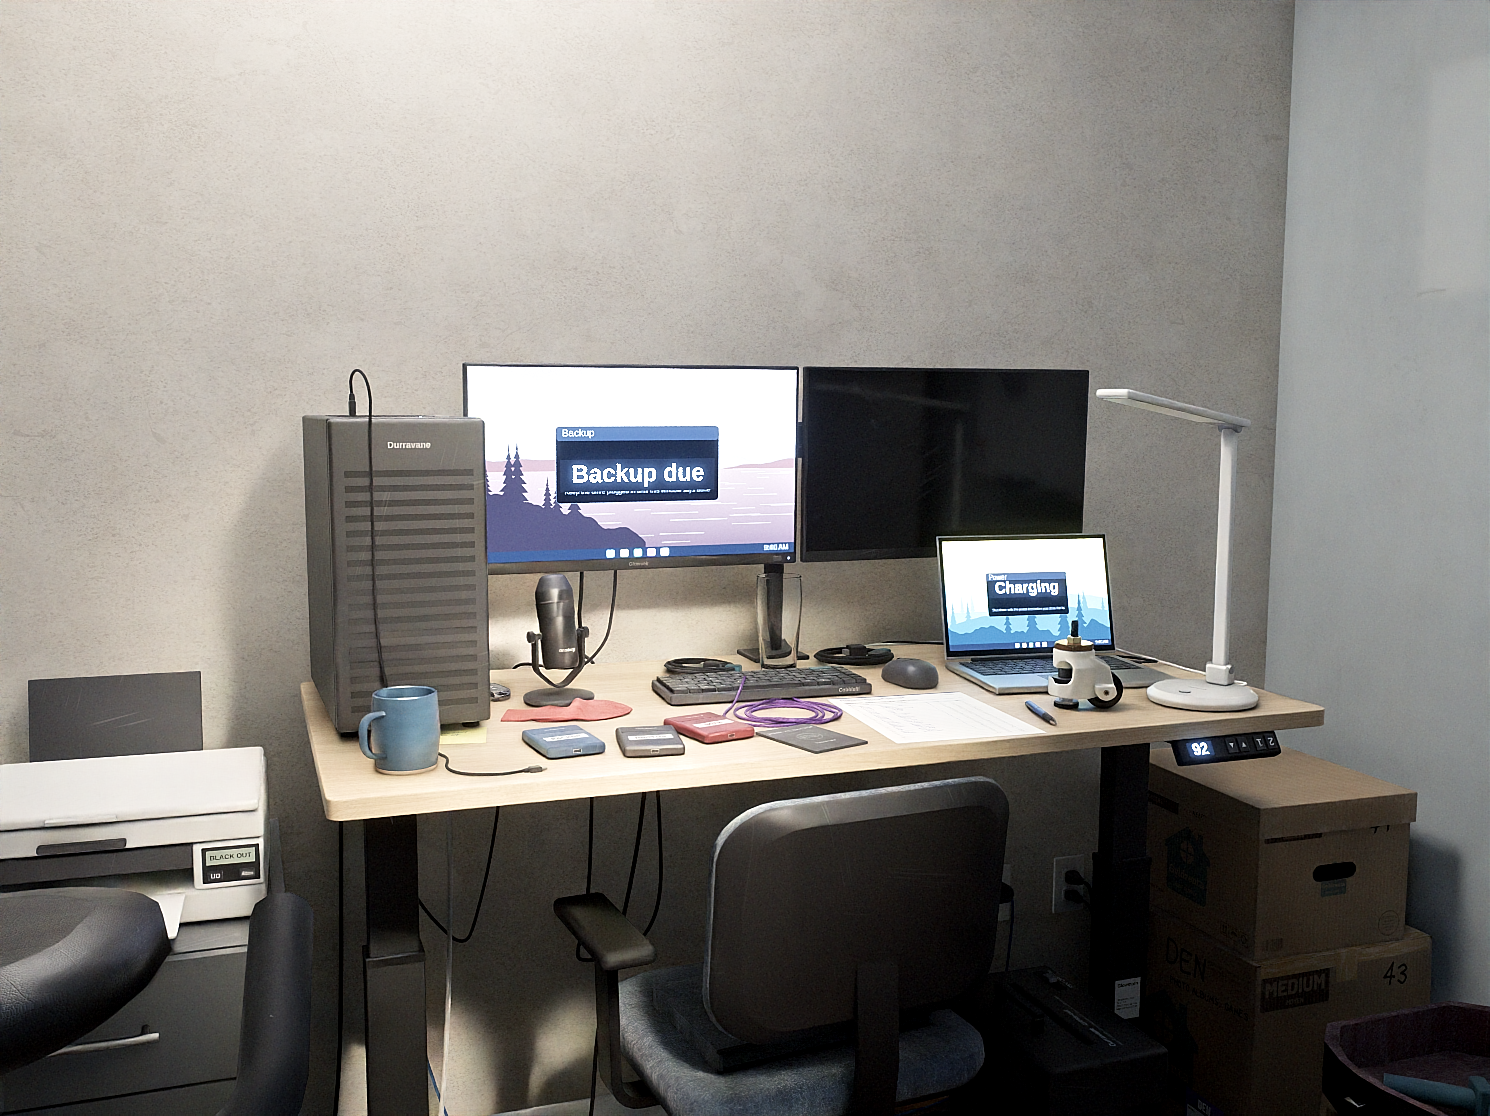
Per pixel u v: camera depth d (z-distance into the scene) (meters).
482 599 1.836
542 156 2.276
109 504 2.108
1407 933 2.472
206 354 2.132
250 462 2.171
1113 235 2.664
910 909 1.798
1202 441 2.785
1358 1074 1.974
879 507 2.316
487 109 2.238
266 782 1.987
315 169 2.158
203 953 1.666
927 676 2.134
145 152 2.074
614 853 2.447
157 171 2.082
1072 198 2.624
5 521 2.062
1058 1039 2.103
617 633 2.406
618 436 2.146
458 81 2.218
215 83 2.097
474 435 1.809
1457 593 2.434
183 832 1.735
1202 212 2.727
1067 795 2.764
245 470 2.170
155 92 2.070
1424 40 2.457
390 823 1.885
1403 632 2.551
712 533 2.220
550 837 2.404
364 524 1.768
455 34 2.208
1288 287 2.796
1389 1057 2.170
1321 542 2.737
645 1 2.307
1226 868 2.408
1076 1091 2.022
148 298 2.096
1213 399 2.783
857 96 2.454
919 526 2.346
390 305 2.218
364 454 1.759
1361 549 2.639
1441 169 2.433
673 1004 2.011
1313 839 2.356
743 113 2.385
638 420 2.153
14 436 2.054
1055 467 2.423
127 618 2.134
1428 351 2.474
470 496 1.815
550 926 2.421
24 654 2.090
